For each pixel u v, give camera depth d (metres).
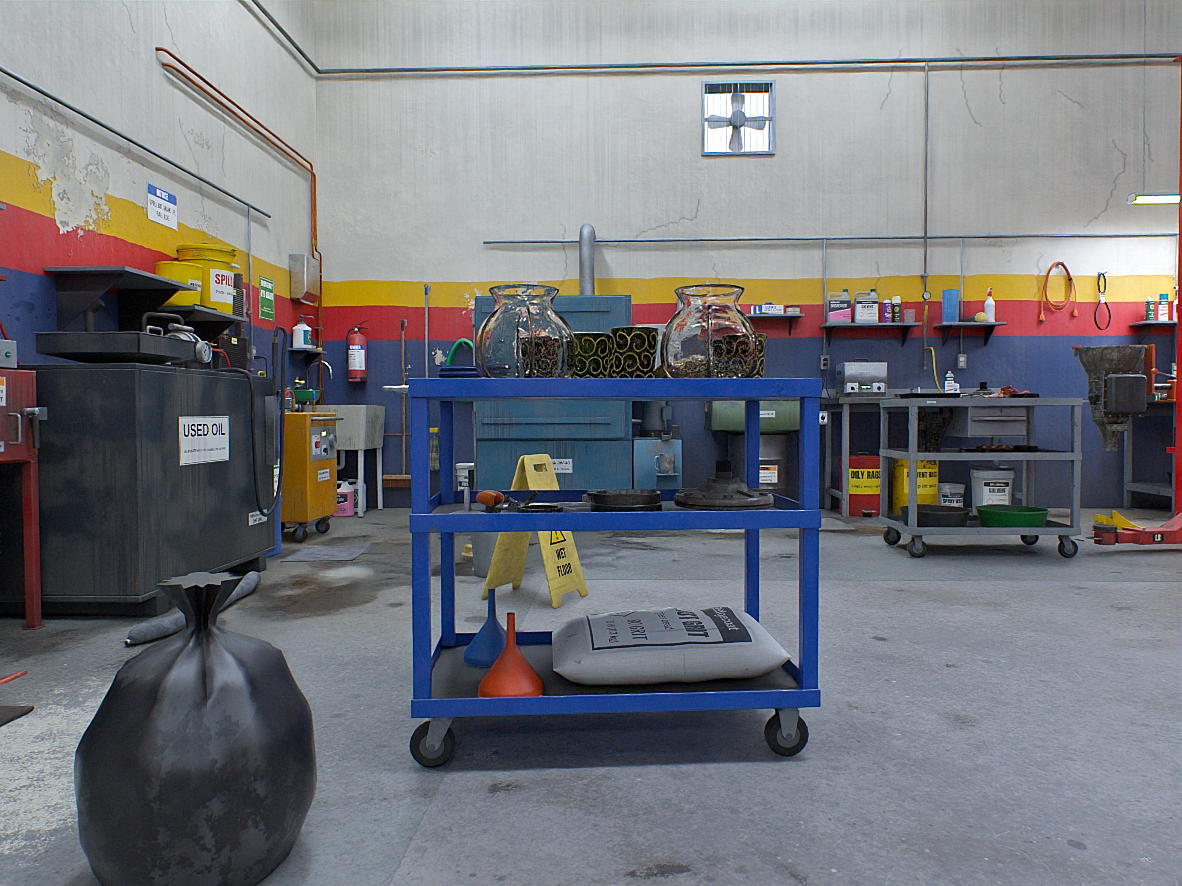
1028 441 4.930
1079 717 2.141
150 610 3.255
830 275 6.830
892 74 6.767
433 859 1.469
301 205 6.636
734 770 1.831
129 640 2.814
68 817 1.626
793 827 1.578
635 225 6.877
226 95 5.403
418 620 1.792
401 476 6.905
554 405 5.848
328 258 6.977
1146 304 6.638
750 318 6.806
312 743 1.509
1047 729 2.061
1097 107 6.716
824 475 6.785
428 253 6.945
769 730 1.895
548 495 2.347
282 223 6.271
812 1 6.774
